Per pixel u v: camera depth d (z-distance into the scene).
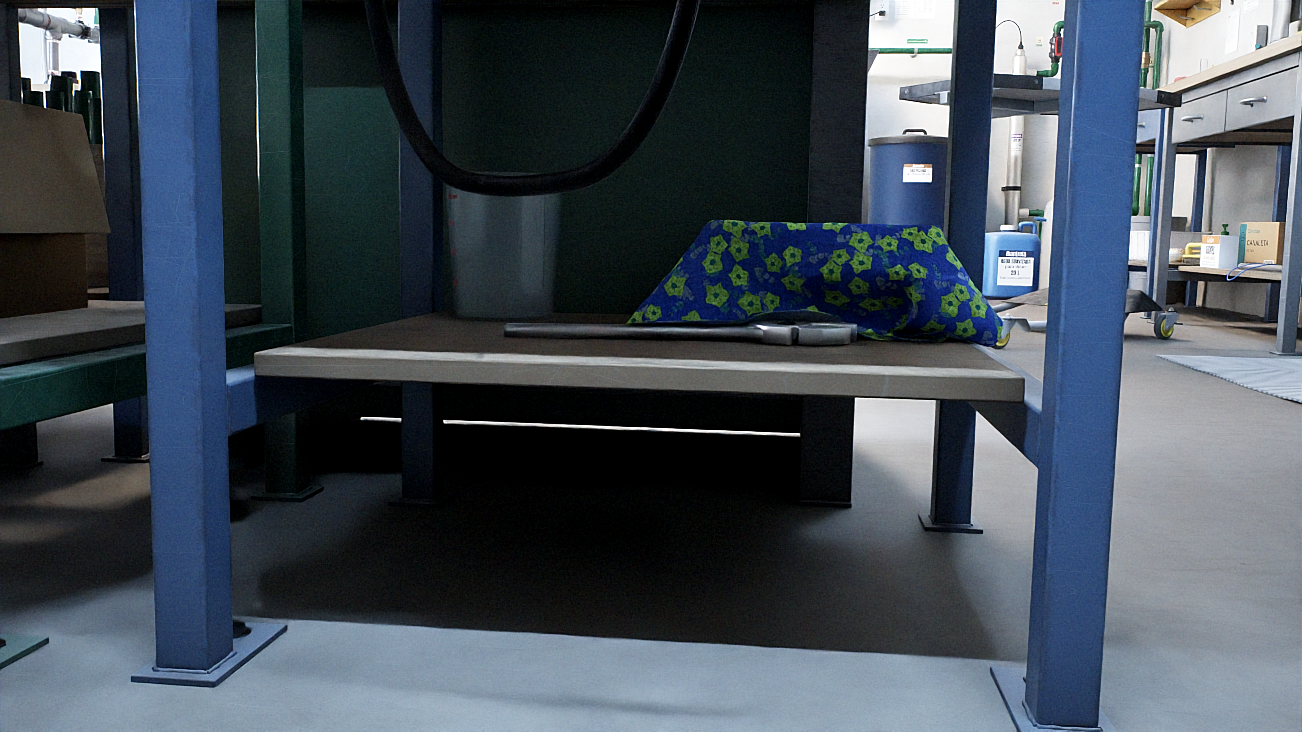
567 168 1.314
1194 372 2.643
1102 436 0.676
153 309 0.734
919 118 6.165
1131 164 0.657
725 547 1.103
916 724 0.712
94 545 1.069
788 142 1.283
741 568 1.035
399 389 1.366
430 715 0.712
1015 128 6.011
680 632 0.867
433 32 1.192
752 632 0.870
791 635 0.865
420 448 1.240
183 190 0.723
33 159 1.055
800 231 1.009
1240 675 0.802
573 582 0.985
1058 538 0.686
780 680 0.778
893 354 0.872
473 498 1.283
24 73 6.707
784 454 1.572
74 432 1.635
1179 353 3.080
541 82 1.306
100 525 1.140
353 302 1.361
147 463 1.435
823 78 1.231
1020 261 5.474
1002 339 3.090
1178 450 1.657
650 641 0.847
